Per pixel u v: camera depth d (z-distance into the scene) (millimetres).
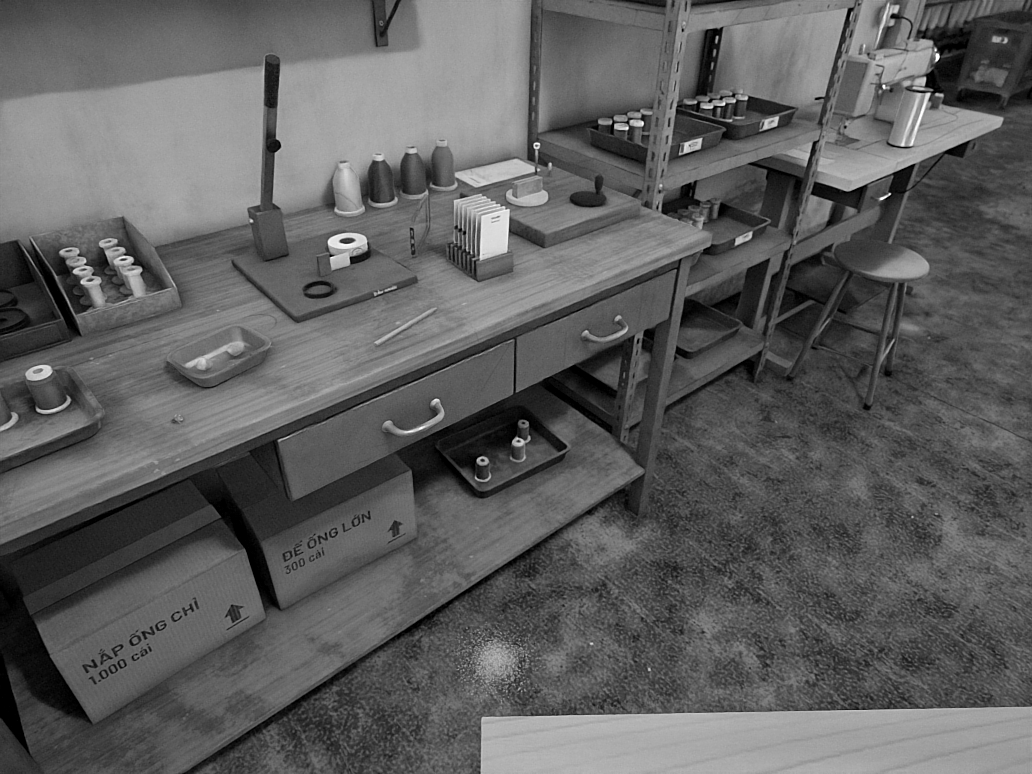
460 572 1572
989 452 2232
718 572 1819
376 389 1106
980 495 2071
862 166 2157
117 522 1383
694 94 2263
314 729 1462
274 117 1100
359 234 1348
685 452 2202
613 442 1950
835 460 2185
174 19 1235
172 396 988
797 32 2477
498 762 929
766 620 1702
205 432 926
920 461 2190
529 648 1627
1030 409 2423
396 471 1518
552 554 1856
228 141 1389
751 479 2107
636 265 1363
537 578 1791
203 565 1301
